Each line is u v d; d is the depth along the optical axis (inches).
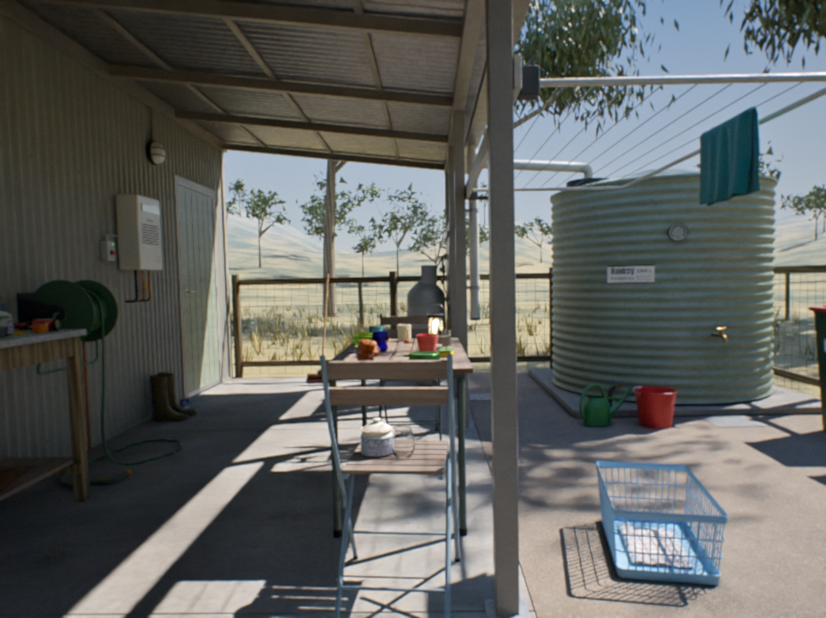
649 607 72.67
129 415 170.97
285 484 120.00
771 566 82.15
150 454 143.59
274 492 115.54
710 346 171.64
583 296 189.17
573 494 111.05
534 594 76.25
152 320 185.23
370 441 78.29
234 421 176.30
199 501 111.61
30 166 130.54
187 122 210.75
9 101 124.40
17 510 109.10
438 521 99.90
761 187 174.39
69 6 124.21
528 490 113.66
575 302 193.37
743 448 137.85
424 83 152.00
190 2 113.21
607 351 182.96
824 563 82.67
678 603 73.42
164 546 92.64
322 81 158.49
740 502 105.37
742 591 75.86
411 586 78.85
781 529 93.92
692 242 170.62
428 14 111.24
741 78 70.44
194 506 109.14
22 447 126.02
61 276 139.84
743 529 94.23
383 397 70.97
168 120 199.70
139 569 85.28
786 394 186.75
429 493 113.13
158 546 92.68
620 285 179.11
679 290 171.88
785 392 189.90
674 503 96.94
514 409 69.72
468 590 77.52
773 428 154.97
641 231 174.36
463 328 159.98
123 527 100.31
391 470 73.22
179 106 198.80
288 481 121.78
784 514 99.71
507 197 68.24
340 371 70.25
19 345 96.29
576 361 194.38
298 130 216.23
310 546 91.50
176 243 204.39
